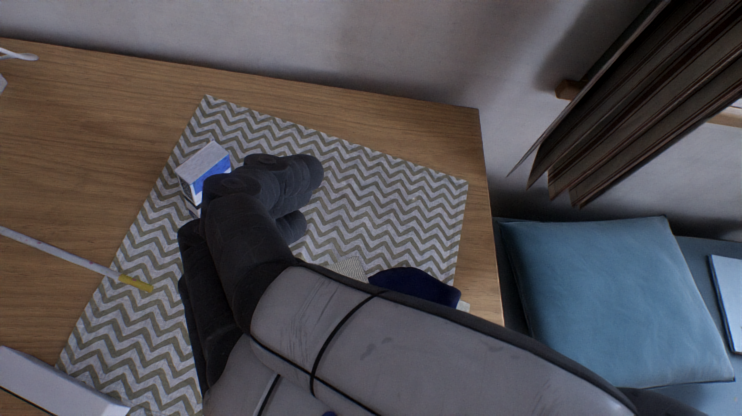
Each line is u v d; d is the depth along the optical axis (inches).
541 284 32.21
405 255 23.75
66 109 23.14
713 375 32.50
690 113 19.36
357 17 24.76
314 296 3.03
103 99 23.83
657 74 19.62
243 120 25.09
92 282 19.96
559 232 34.31
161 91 24.78
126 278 19.95
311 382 2.94
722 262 40.24
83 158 22.25
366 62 27.76
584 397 2.55
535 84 29.49
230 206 4.04
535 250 33.22
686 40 16.30
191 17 24.78
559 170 26.02
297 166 5.37
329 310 2.96
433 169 26.52
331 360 2.84
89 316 19.32
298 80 29.18
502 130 33.96
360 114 27.06
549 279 32.22
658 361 30.92
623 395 2.69
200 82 25.57
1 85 22.58
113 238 20.95
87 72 24.29
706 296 39.18
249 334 3.29
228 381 3.41
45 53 24.23
